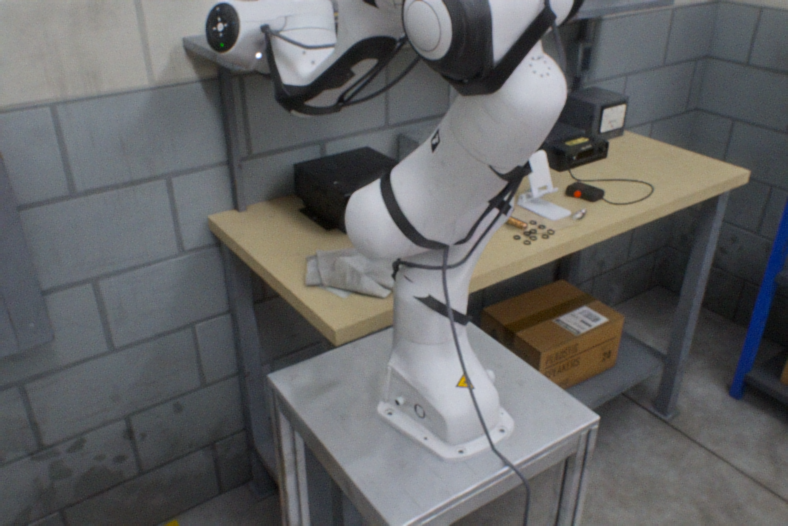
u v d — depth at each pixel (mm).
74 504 1803
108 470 1821
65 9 1344
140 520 1951
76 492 1791
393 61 1837
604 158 2046
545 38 2133
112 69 1437
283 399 1142
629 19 2327
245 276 1741
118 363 1714
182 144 1589
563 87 737
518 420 1088
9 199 1271
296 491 1297
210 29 991
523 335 2132
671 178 1919
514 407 1115
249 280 1753
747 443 2294
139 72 1471
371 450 1030
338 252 1527
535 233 1614
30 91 1364
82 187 1497
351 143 1862
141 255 1637
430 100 1963
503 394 1142
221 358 1891
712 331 2857
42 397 1632
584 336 2148
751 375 2414
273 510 2042
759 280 2769
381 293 1365
